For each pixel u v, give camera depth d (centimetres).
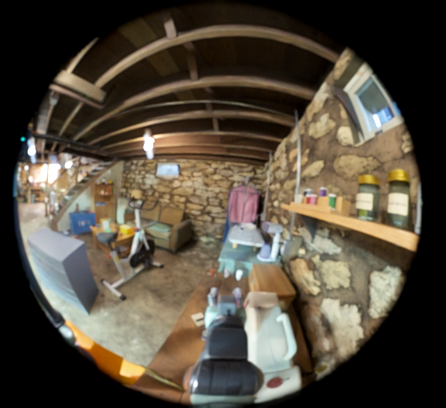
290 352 7.6
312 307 34.8
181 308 105.0
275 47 28.0
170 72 62.6
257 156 214.7
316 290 37.9
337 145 38.9
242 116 100.1
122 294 90.0
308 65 31.7
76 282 44.1
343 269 26.7
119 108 76.9
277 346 11.3
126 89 70.4
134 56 24.3
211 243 302.0
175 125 153.7
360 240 22.6
